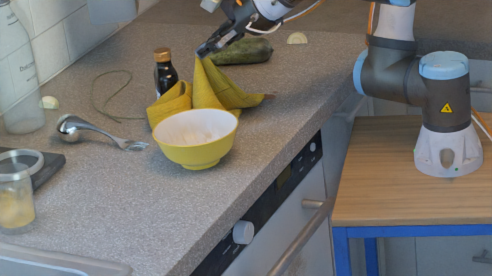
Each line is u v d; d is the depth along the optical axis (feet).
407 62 6.848
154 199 6.167
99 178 6.465
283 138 6.649
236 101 6.919
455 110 6.722
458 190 6.686
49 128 7.167
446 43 7.728
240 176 6.290
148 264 5.575
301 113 6.926
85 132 6.852
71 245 5.823
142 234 5.844
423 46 7.815
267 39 8.095
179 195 6.175
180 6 8.961
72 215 6.110
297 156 7.038
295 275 7.213
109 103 7.407
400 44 6.865
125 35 8.519
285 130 6.741
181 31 8.449
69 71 8.002
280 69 7.577
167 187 6.273
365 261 8.359
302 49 7.850
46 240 5.897
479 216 6.395
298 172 7.075
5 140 7.084
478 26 7.874
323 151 7.438
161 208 6.068
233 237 6.340
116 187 6.343
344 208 6.661
